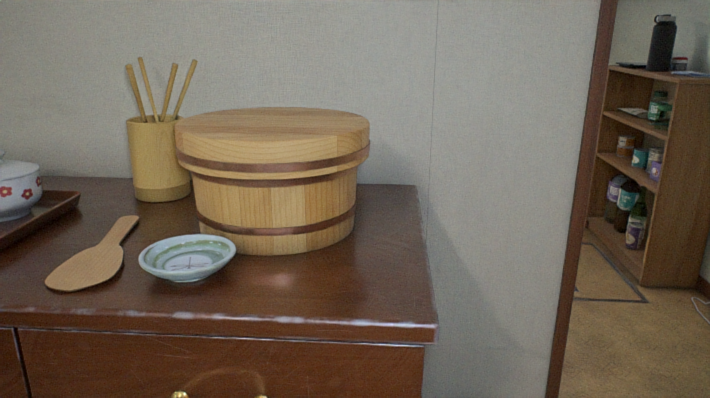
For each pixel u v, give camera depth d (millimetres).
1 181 646
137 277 543
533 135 845
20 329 501
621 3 3078
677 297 2183
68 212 727
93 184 853
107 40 843
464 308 949
